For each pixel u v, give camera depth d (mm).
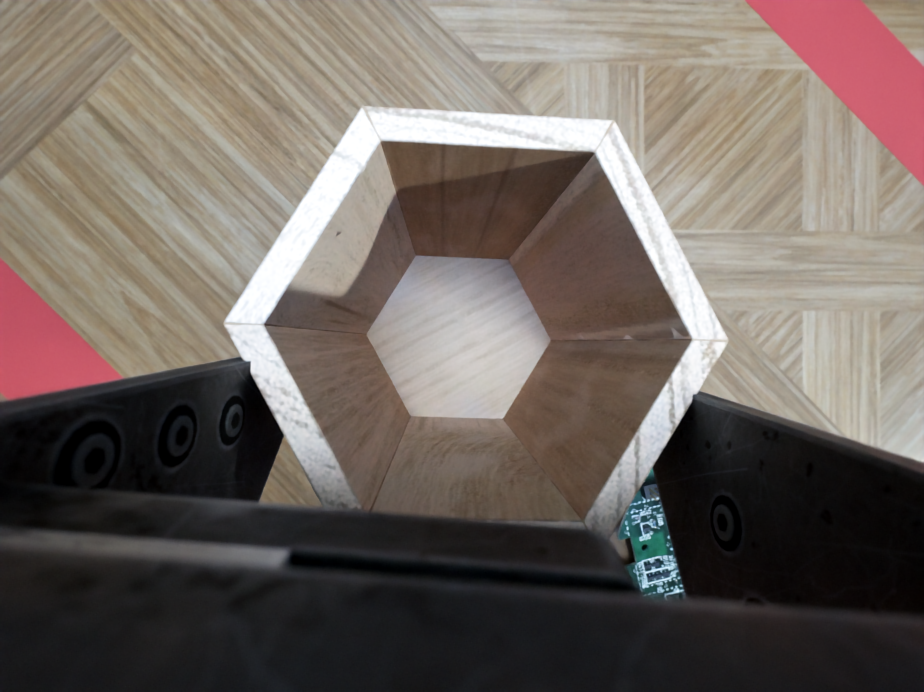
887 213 215
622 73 209
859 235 214
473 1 206
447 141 85
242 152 201
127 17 199
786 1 213
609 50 209
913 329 215
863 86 214
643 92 210
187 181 200
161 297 199
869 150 215
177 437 62
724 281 211
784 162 213
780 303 212
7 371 196
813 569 55
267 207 202
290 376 84
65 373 197
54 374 197
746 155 212
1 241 196
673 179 210
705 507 80
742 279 212
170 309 200
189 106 200
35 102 197
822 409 213
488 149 87
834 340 214
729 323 211
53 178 197
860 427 214
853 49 214
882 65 215
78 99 198
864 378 214
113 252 199
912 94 215
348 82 203
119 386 53
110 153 199
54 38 198
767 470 65
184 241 200
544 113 207
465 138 85
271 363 84
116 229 199
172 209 200
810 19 213
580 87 208
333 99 203
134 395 54
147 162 199
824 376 213
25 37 197
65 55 198
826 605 53
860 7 214
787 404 213
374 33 204
